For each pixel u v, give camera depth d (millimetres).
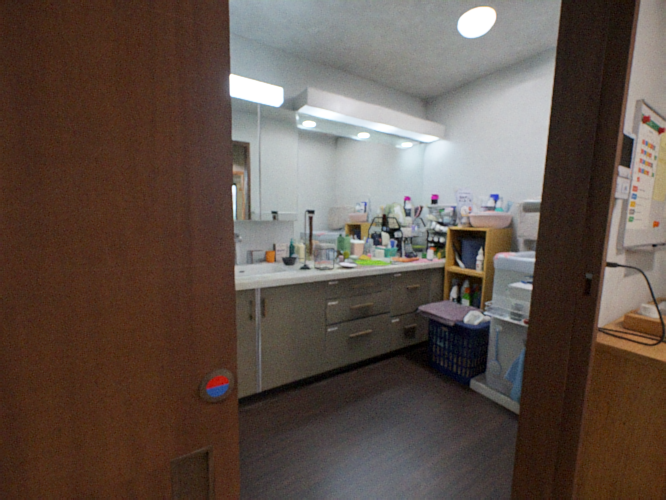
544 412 864
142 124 209
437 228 2710
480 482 1241
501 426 1581
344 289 1983
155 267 223
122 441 224
